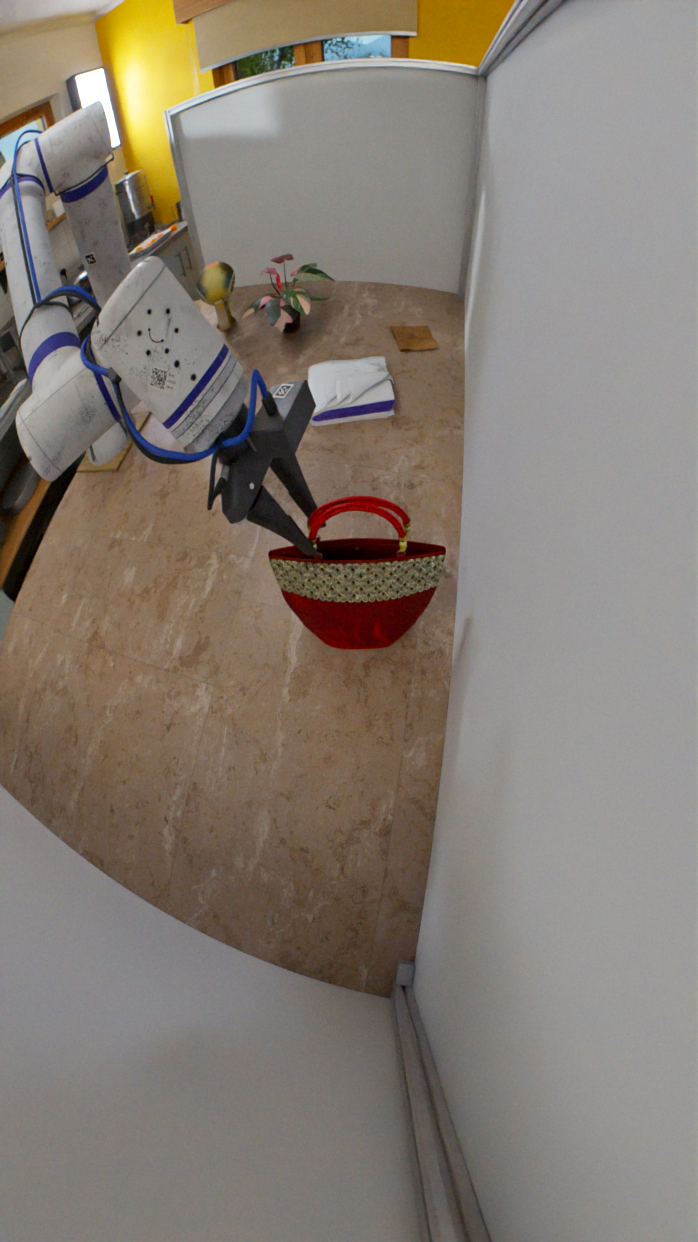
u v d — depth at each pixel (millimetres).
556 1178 64
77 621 756
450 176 889
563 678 199
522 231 324
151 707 676
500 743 309
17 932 220
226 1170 117
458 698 565
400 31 769
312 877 567
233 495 382
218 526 830
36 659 723
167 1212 69
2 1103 60
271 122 779
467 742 449
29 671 711
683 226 67
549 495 251
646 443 121
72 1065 130
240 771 632
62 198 331
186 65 872
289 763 637
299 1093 223
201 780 626
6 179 187
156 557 808
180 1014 275
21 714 669
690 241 66
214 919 538
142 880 556
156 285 237
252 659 708
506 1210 76
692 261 69
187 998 311
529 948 167
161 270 240
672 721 97
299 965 514
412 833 589
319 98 704
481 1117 143
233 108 715
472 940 269
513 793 254
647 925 85
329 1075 261
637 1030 69
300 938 531
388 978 504
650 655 116
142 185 1413
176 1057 208
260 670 699
